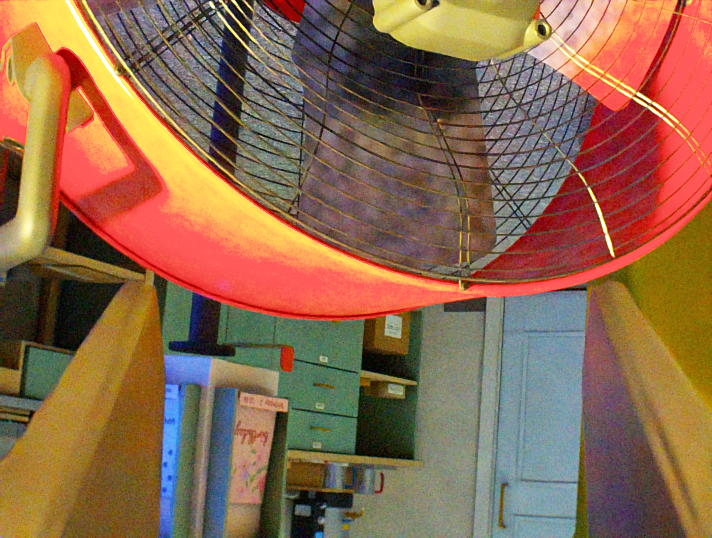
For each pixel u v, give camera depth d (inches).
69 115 26.27
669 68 40.49
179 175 26.12
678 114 38.54
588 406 4.14
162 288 153.81
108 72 24.46
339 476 191.54
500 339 213.79
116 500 3.42
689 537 2.90
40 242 23.99
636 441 3.42
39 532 2.85
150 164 26.59
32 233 23.82
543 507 199.69
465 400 213.23
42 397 131.02
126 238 31.76
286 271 28.93
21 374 129.42
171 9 92.03
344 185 32.77
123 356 3.65
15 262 25.61
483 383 212.06
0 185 29.69
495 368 211.91
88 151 28.43
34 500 2.96
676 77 39.88
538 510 199.93
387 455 213.68
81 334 158.00
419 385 218.60
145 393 3.86
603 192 38.71
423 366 219.48
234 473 61.82
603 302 4.00
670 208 33.66
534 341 210.76
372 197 32.77
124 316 3.83
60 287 162.31
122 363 3.61
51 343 156.77
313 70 33.60
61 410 3.34
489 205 33.12
